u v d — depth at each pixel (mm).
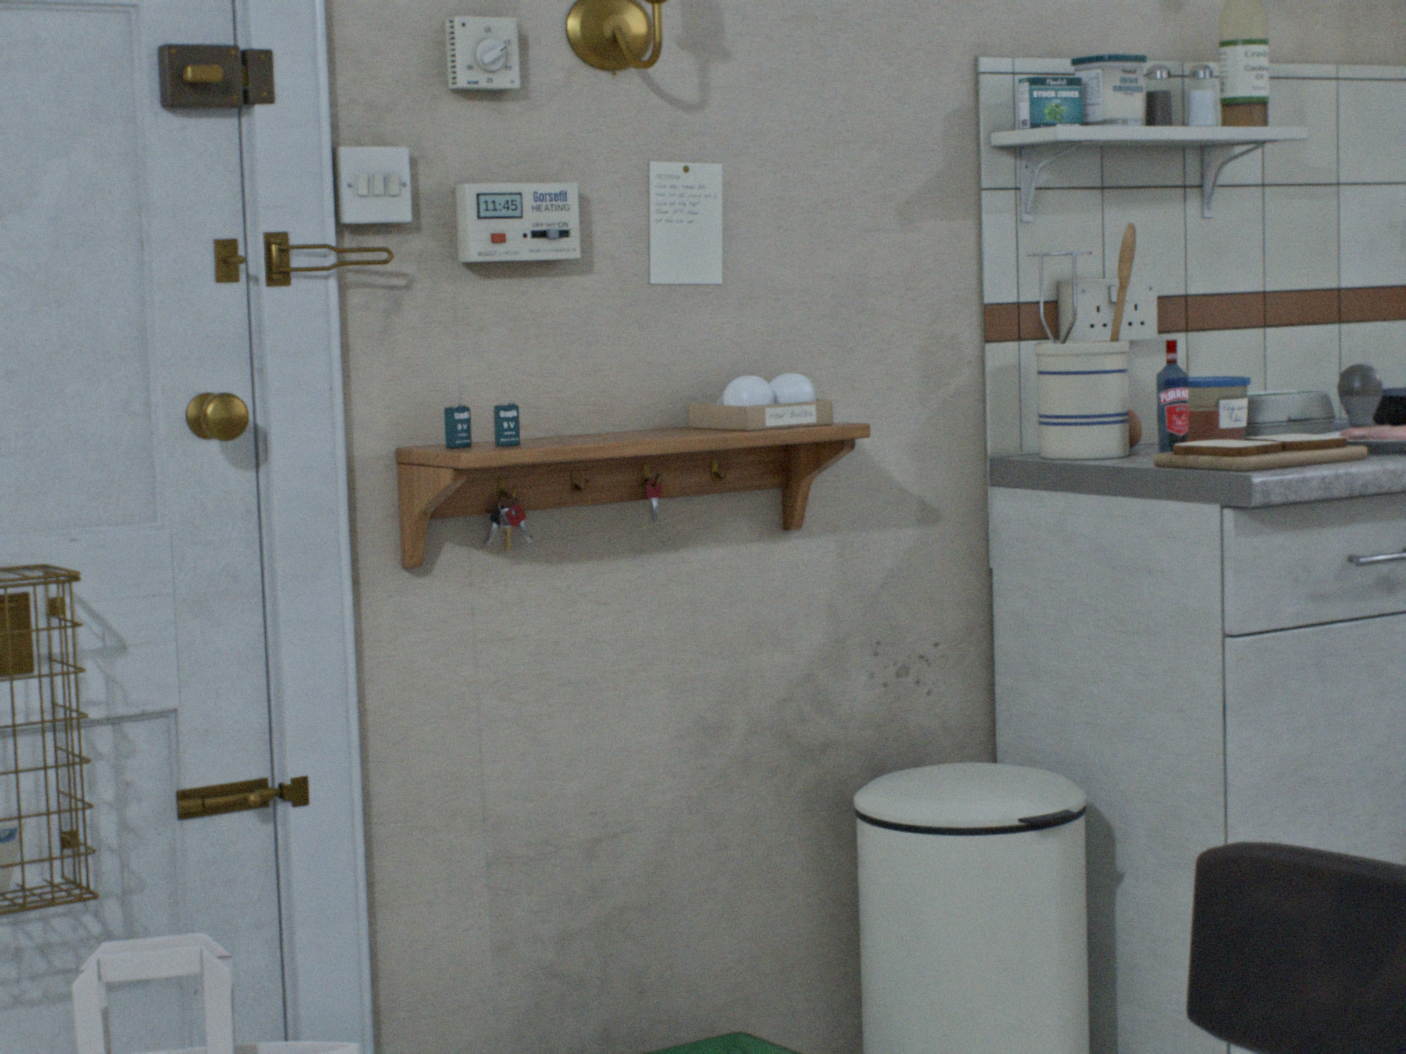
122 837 2864
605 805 3184
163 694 2865
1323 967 1784
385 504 2995
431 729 3047
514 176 3058
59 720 2680
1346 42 3789
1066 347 3359
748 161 3235
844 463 3347
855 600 3371
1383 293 3853
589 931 3184
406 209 2958
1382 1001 1745
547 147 3079
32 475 2781
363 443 2974
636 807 3209
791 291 3284
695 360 3212
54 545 2787
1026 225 3473
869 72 3327
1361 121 3804
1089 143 3360
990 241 3442
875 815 3173
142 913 2882
